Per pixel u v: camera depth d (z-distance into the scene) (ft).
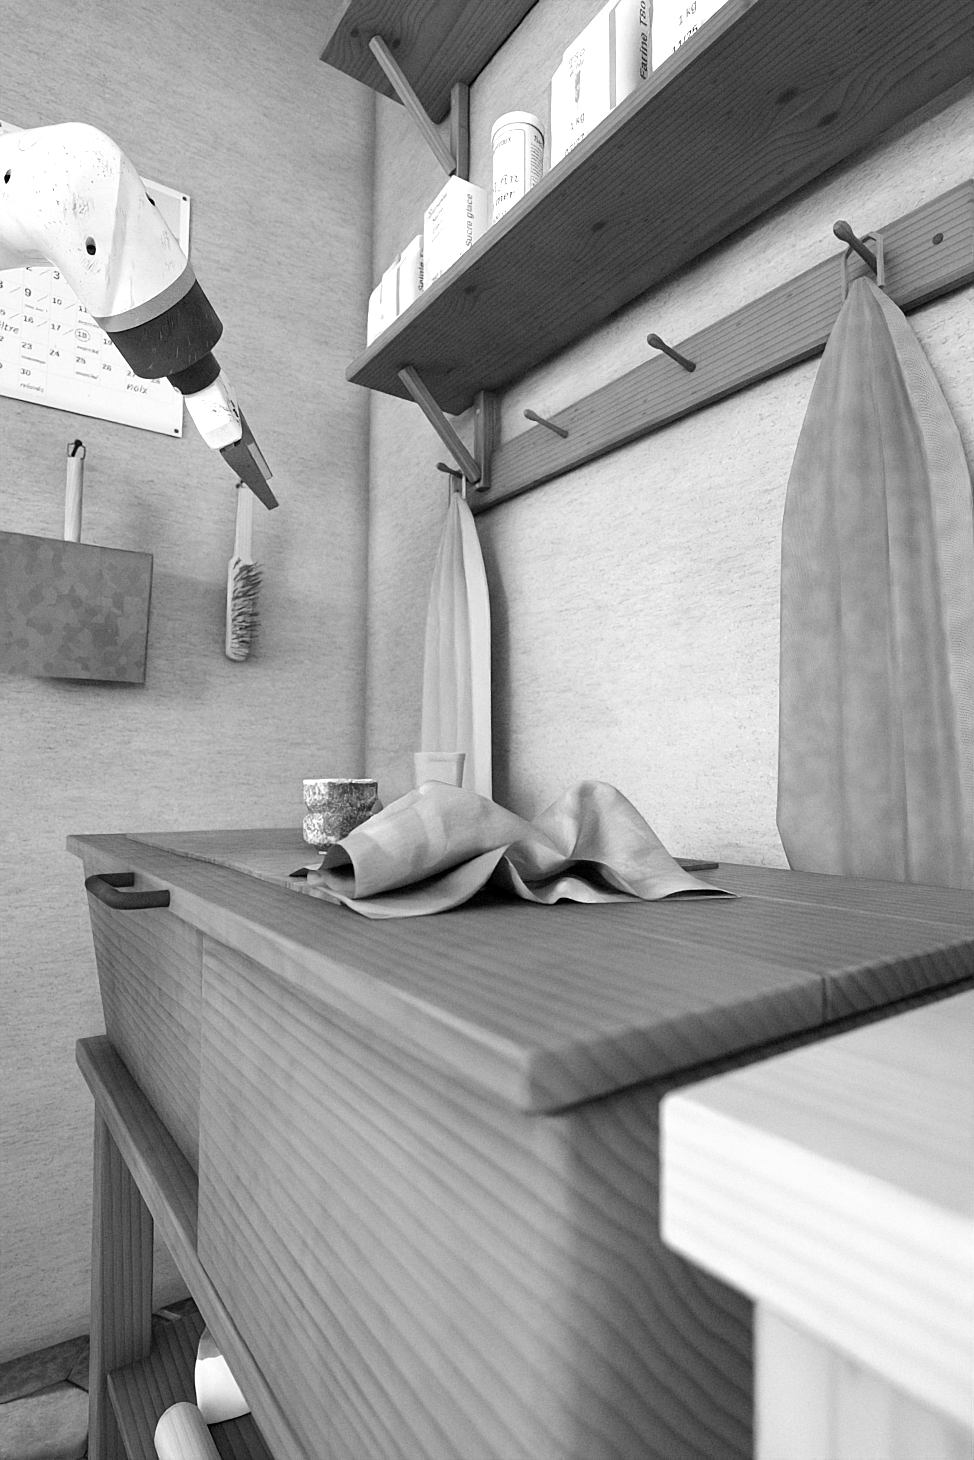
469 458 3.810
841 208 2.466
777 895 1.687
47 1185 3.927
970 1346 0.442
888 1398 0.515
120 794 4.199
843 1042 0.767
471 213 3.201
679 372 2.890
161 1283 4.214
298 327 4.907
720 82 2.128
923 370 2.051
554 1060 0.745
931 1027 0.812
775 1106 0.617
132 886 2.125
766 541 2.653
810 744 2.273
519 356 3.559
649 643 3.076
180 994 2.003
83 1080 4.041
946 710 1.961
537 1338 0.779
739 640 2.728
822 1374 0.553
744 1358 0.928
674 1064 0.840
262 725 4.667
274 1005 1.383
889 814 2.083
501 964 1.059
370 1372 1.051
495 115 4.096
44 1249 3.906
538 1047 0.740
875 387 2.105
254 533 4.685
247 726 4.615
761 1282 0.555
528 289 3.064
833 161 2.402
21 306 4.002
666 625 3.007
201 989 1.830
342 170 5.129
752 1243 0.562
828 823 2.229
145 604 4.039
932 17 1.930
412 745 4.555
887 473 2.067
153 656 4.325
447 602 3.878
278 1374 1.315
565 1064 0.752
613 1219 0.815
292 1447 1.258
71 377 4.127
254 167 4.779
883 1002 1.090
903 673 2.017
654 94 2.171
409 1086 0.993
